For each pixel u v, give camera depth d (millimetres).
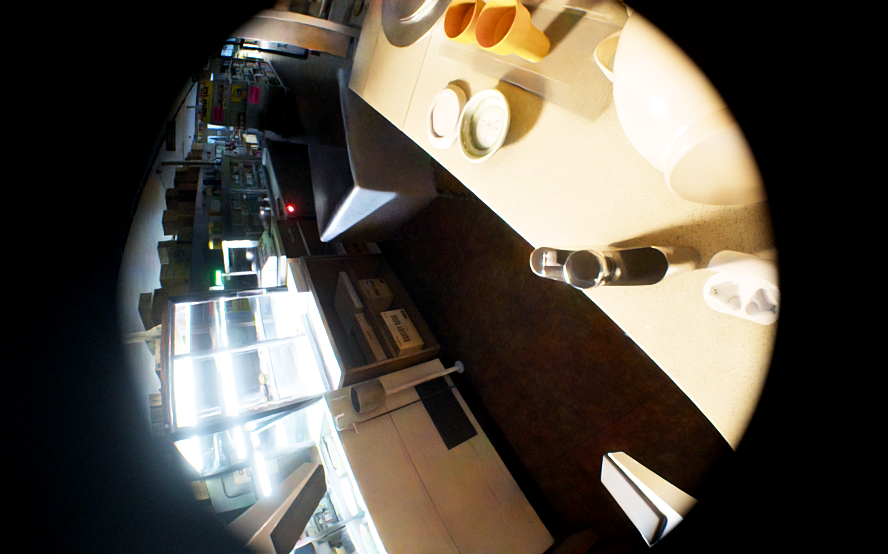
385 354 1836
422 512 1245
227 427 1306
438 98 456
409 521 1197
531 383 1492
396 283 2298
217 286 2105
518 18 248
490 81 381
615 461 84
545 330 1396
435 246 2036
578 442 1297
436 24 453
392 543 1106
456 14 323
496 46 270
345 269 2270
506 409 1650
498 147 357
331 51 1174
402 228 2372
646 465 1049
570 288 1272
